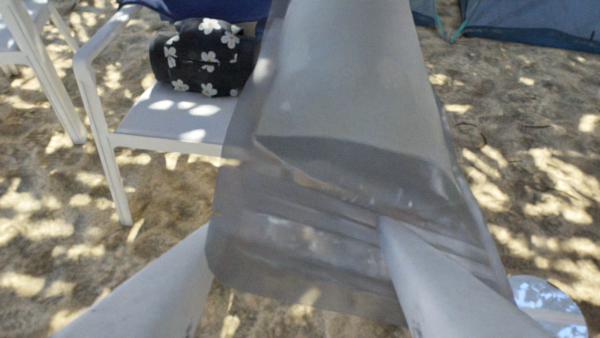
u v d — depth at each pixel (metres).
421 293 0.085
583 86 2.133
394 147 0.157
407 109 0.164
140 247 1.361
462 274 0.090
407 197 0.154
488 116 1.928
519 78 2.167
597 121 1.933
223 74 1.221
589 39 2.332
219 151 1.132
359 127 0.151
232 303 1.239
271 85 0.159
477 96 2.040
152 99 1.239
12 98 1.880
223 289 1.270
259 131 0.140
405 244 0.108
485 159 1.722
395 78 0.165
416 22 2.518
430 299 0.081
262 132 0.140
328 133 0.146
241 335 1.175
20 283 1.257
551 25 2.337
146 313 0.074
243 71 1.211
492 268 0.166
